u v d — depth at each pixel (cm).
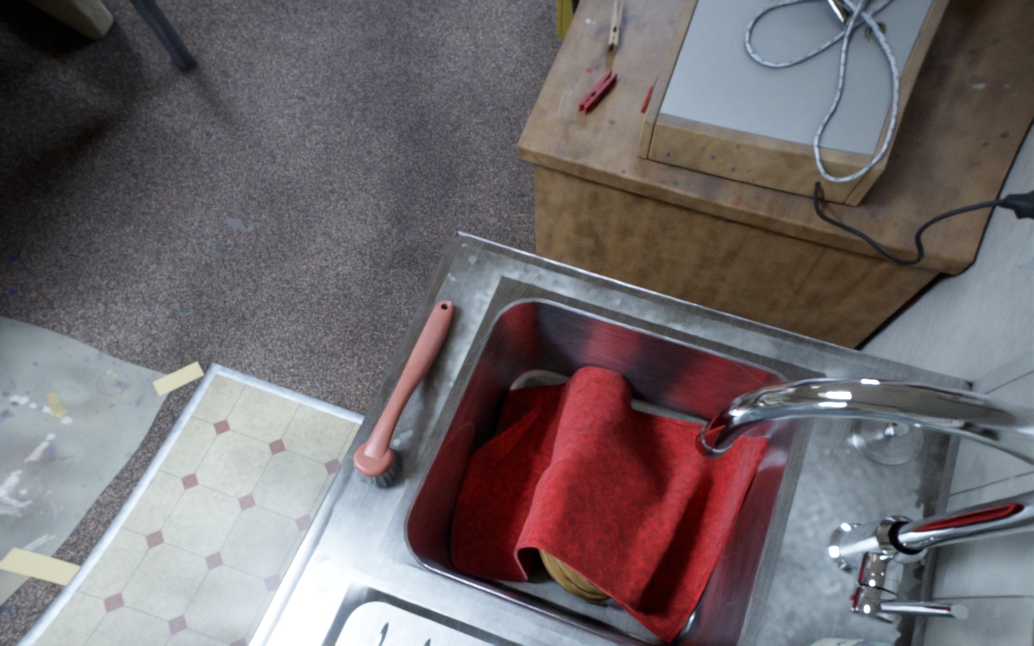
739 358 63.2
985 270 70.6
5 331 166.6
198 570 147.0
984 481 54.3
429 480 61.4
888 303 84.3
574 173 80.4
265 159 183.7
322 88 191.3
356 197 179.5
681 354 65.7
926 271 77.2
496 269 67.0
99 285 171.1
